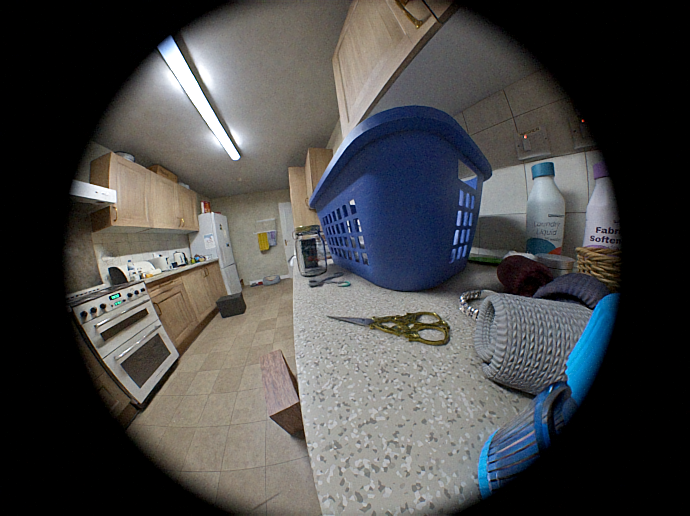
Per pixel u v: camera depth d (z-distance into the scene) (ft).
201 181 5.150
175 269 3.132
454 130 0.312
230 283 6.761
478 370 0.189
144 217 2.173
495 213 0.939
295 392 1.506
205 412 1.265
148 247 2.790
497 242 0.973
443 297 0.541
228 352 3.097
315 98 2.649
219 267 6.216
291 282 9.861
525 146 0.473
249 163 5.299
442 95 0.716
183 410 1.092
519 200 0.693
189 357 2.506
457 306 0.450
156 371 1.333
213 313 5.025
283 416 1.218
